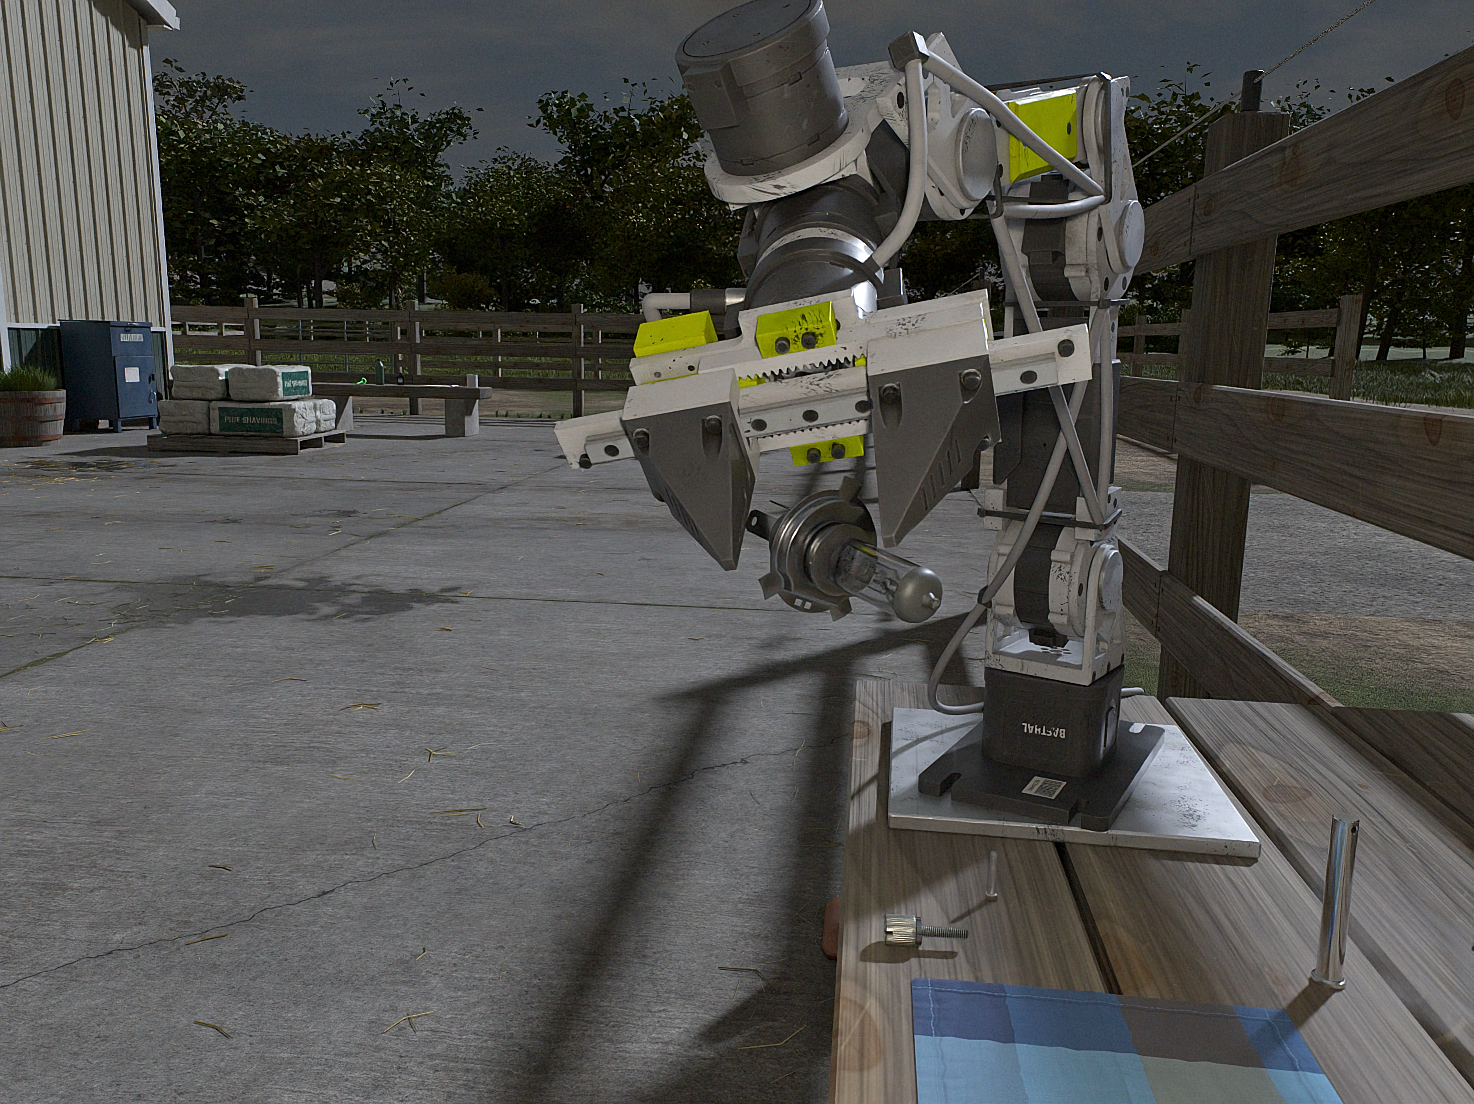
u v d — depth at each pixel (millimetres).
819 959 1796
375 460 8917
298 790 2429
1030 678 811
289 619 3884
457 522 5989
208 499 6653
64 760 2585
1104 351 731
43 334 10613
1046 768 815
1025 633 879
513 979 1727
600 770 2565
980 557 5251
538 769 2565
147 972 1738
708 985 1718
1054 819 752
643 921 1903
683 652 3551
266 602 4125
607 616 3999
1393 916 664
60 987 1698
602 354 13779
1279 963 610
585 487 7514
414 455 9352
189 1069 1513
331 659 3412
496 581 4547
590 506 6655
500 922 1893
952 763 827
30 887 1999
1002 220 589
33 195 10447
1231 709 1037
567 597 4285
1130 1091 500
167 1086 1479
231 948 1806
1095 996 571
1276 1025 552
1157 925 646
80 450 9216
